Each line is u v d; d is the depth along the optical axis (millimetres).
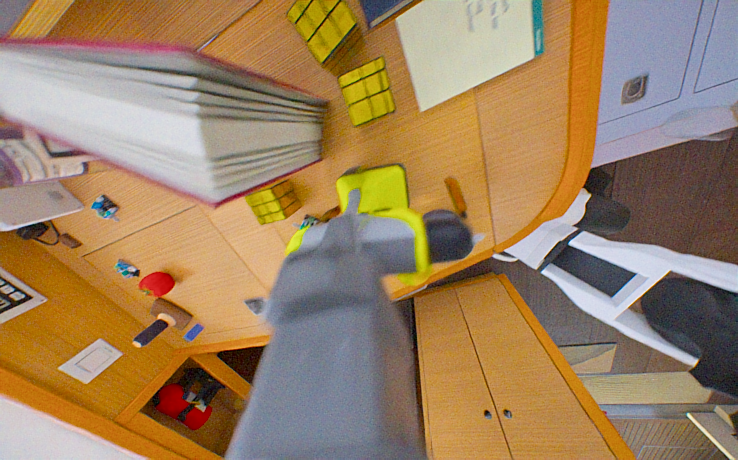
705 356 290
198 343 687
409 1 223
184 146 119
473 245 141
